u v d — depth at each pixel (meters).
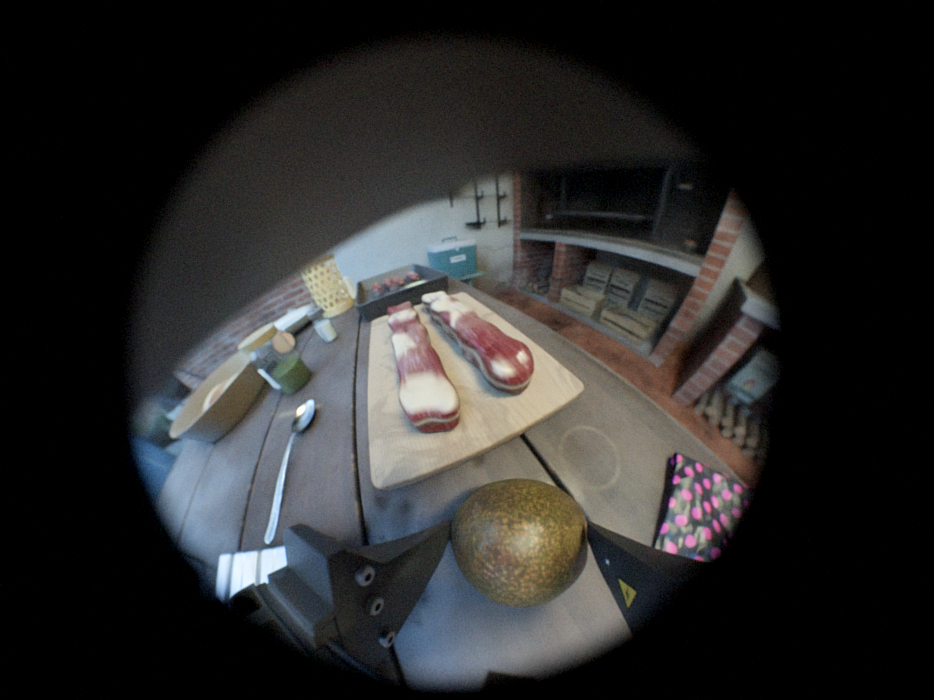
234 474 0.139
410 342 0.220
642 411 0.140
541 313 1.757
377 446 0.152
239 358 0.313
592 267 1.544
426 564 0.054
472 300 0.375
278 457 0.162
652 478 0.092
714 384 0.661
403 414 0.178
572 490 0.110
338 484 0.139
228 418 0.192
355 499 0.129
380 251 1.476
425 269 0.602
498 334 0.198
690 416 0.606
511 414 0.159
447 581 0.078
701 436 0.503
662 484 0.085
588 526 0.057
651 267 1.115
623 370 1.004
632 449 0.117
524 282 2.127
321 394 0.244
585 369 0.203
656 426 0.122
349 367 0.287
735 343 0.341
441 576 0.080
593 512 0.092
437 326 0.309
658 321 1.105
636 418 0.137
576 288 1.714
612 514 0.086
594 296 1.549
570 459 0.129
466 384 0.197
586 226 1.469
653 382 0.862
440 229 1.568
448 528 0.078
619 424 0.139
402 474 0.130
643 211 0.889
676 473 0.079
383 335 0.317
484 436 0.147
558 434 0.150
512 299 2.116
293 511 0.115
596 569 0.063
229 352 1.220
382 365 0.248
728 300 0.529
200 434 0.147
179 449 0.862
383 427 0.168
